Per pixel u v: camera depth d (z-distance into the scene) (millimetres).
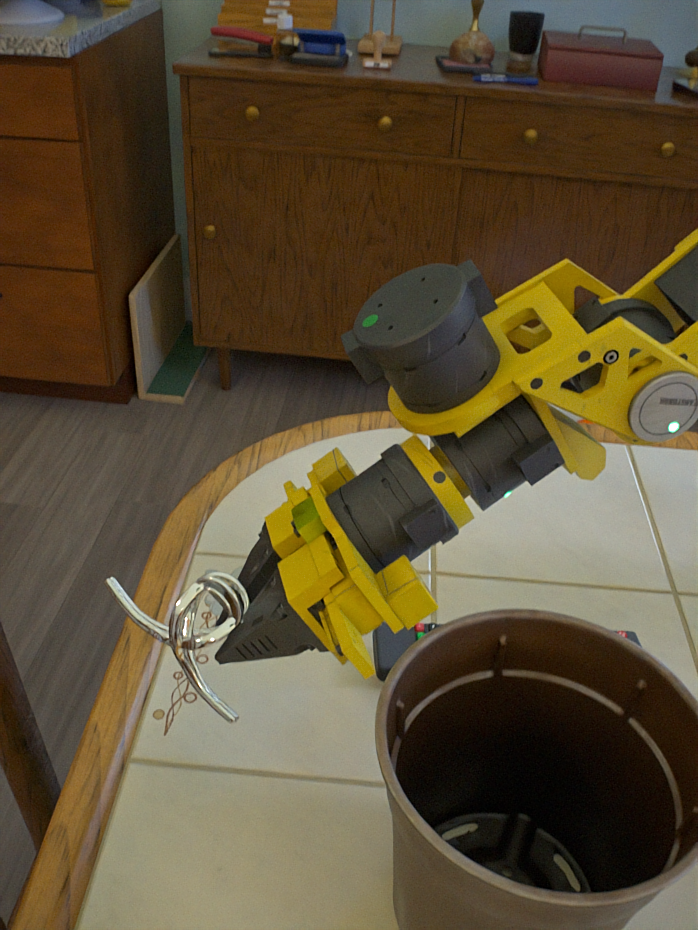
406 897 442
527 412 461
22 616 1684
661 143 1856
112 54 1916
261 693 614
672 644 670
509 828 532
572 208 1982
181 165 2453
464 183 1978
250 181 2015
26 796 767
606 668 464
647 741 450
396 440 877
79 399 2315
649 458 874
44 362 2144
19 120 1800
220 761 567
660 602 707
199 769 564
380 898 498
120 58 1967
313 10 2038
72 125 1795
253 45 1938
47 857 507
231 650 482
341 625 419
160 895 492
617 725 467
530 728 502
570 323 438
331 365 2529
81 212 1905
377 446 867
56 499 1977
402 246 2065
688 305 450
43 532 1884
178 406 2315
